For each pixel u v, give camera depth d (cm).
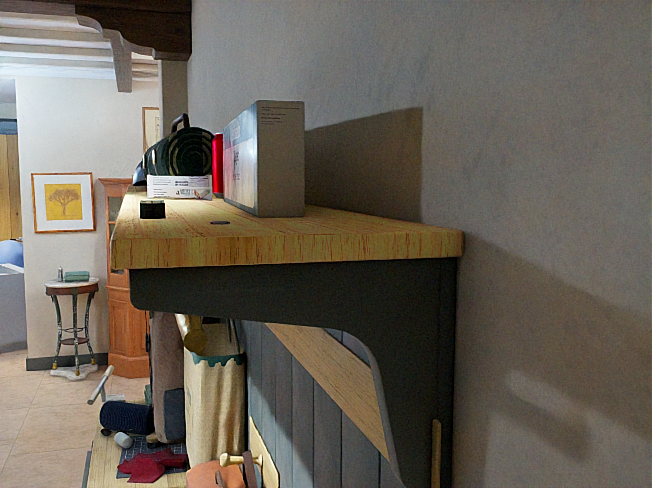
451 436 55.1
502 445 47.9
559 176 40.7
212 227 54.0
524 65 43.9
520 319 45.2
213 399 144.1
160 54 274.3
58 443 442.4
